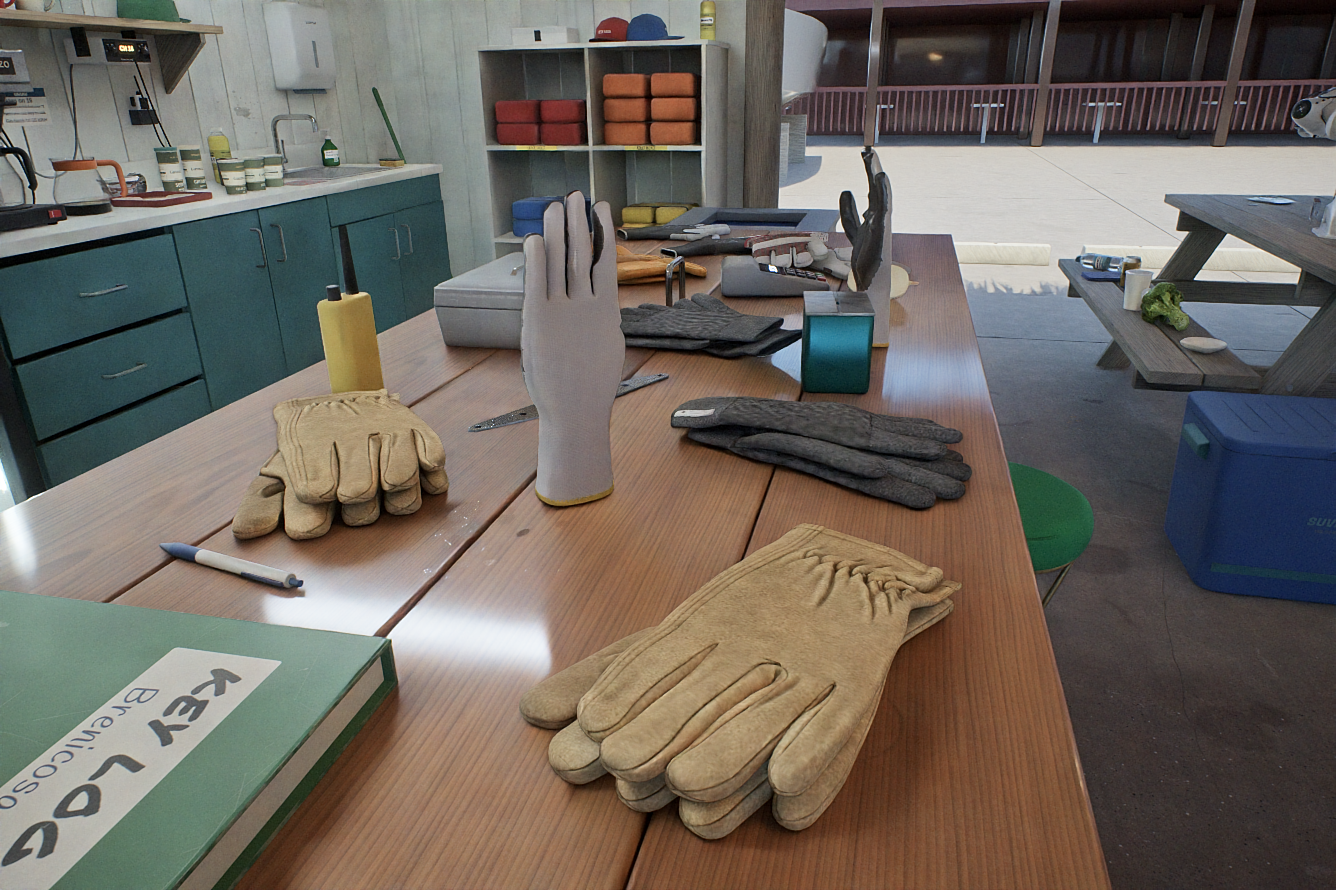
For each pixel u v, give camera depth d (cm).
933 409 90.3
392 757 44.5
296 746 41.0
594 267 66.9
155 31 302.9
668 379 101.0
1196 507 231.8
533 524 68.0
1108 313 316.6
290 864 38.5
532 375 66.8
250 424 89.5
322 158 404.1
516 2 439.2
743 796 39.7
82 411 236.3
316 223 324.1
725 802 39.2
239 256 287.6
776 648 45.2
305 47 382.0
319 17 389.4
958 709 47.2
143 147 321.0
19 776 39.4
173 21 301.7
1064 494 173.0
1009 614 55.5
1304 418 224.4
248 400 96.5
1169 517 253.6
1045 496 171.8
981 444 81.4
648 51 432.0
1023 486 175.7
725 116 428.1
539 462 70.7
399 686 49.8
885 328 110.2
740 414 79.7
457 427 87.7
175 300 263.8
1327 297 255.6
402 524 68.3
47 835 36.2
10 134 273.1
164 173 303.4
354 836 39.9
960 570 60.6
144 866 34.7
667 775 38.4
